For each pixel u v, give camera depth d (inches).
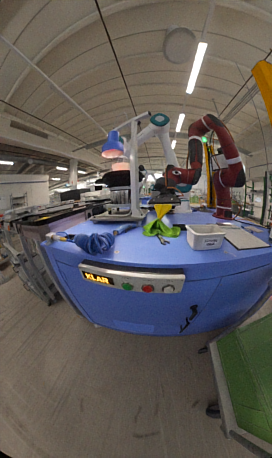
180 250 11.15
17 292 20.08
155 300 11.40
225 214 25.02
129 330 17.09
